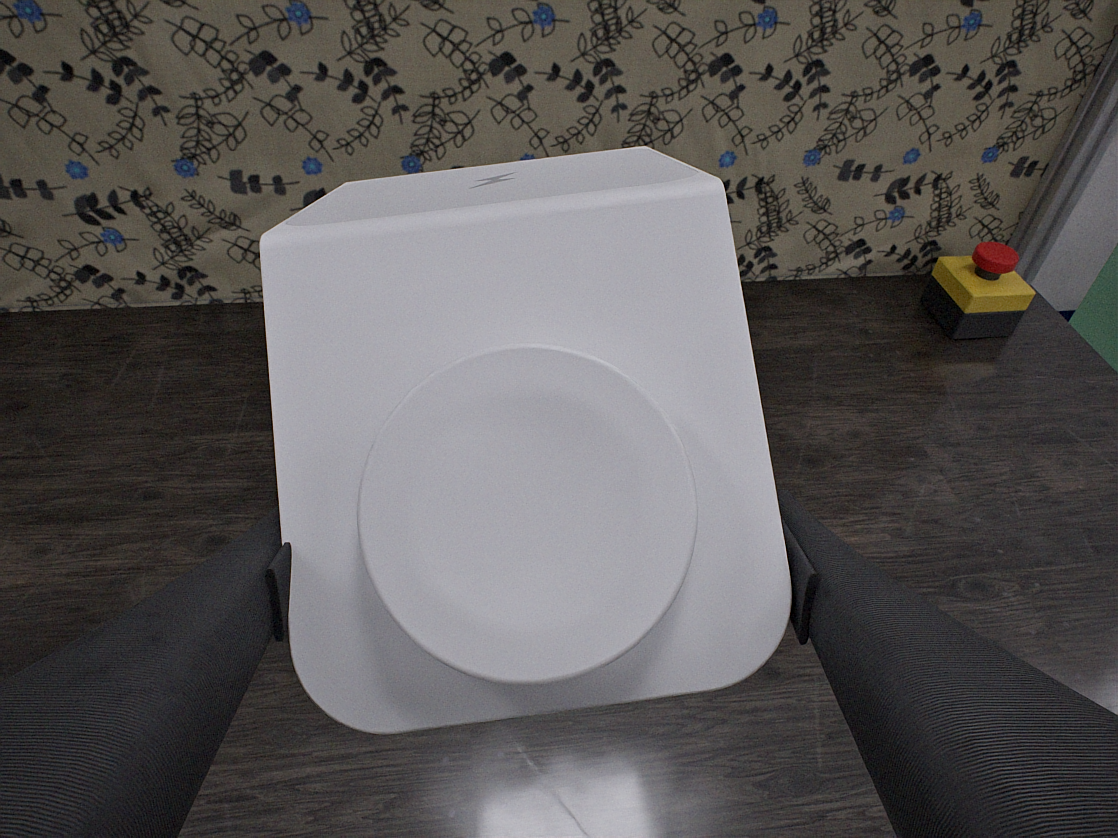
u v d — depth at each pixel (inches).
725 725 19.71
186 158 26.45
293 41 24.50
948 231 33.59
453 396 3.80
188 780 2.88
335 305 4.10
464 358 3.83
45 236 27.53
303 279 4.12
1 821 2.26
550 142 28.07
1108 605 23.00
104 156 25.98
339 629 3.86
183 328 29.24
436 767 18.55
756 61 27.23
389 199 5.00
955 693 2.87
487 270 4.13
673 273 4.13
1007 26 27.78
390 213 4.39
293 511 3.94
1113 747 2.61
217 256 29.07
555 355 3.83
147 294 29.69
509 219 4.17
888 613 3.36
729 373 4.05
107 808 2.43
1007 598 22.95
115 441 25.11
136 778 2.56
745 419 4.01
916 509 25.17
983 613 22.54
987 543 24.36
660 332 4.08
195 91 25.05
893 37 27.41
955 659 3.06
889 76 28.37
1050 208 32.12
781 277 33.88
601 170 5.19
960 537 24.46
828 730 19.78
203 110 25.48
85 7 23.00
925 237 33.62
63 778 2.43
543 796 18.23
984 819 2.42
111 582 21.50
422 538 3.71
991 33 27.87
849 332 31.60
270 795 17.88
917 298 33.61
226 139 26.22
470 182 5.39
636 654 3.84
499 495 3.79
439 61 25.59
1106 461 27.26
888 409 28.47
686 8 25.66
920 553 23.93
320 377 4.04
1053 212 32.28
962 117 29.97
